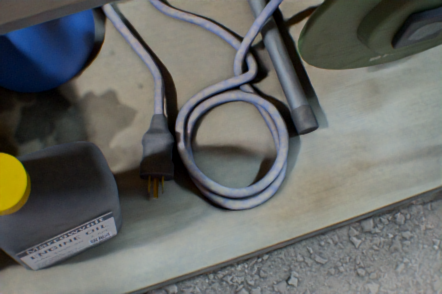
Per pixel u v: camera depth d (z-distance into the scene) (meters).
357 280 0.954
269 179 0.754
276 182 0.759
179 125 0.759
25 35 0.721
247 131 0.781
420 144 0.796
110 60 0.787
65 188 0.554
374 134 0.794
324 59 0.705
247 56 0.791
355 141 0.789
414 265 0.967
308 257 0.956
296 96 0.775
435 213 0.989
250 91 0.783
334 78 0.806
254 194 0.756
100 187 0.577
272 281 0.944
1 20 0.107
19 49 0.730
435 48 0.829
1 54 0.736
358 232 0.971
